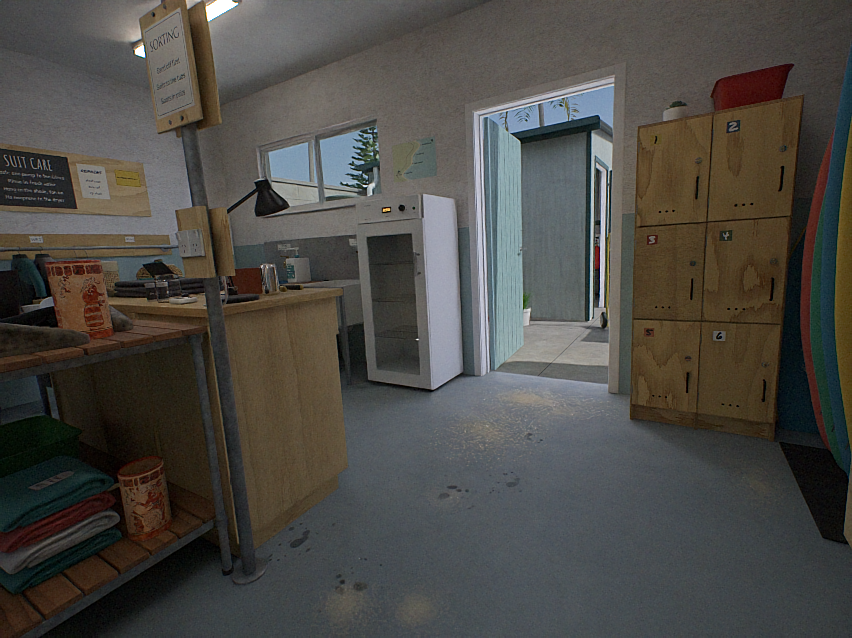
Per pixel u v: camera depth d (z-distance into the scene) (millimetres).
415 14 2961
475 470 1953
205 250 1167
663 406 2292
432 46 3126
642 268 2233
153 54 1153
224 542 1383
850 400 1428
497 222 3422
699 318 2136
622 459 1983
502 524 1568
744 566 1322
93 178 3646
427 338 2932
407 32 3196
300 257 4233
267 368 1500
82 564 1182
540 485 1805
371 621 1192
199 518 1364
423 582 1318
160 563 1473
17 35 3013
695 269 2110
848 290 1369
